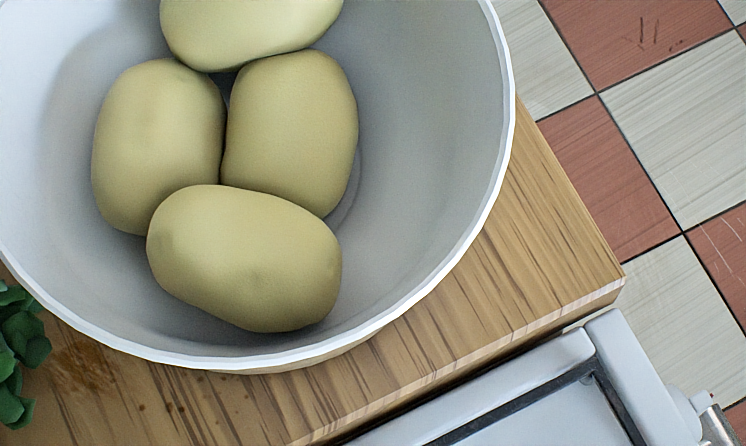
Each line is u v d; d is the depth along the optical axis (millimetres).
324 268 546
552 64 1634
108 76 617
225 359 505
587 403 629
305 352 505
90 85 612
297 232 545
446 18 585
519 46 1643
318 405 597
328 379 601
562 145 1595
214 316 576
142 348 506
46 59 592
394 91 616
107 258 584
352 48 625
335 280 553
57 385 600
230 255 536
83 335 608
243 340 562
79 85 609
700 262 1542
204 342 556
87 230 588
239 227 542
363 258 588
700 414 689
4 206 544
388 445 610
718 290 1533
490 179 531
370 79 621
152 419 595
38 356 582
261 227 543
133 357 605
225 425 594
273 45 582
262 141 571
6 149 563
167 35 593
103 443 591
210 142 585
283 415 595
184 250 538
